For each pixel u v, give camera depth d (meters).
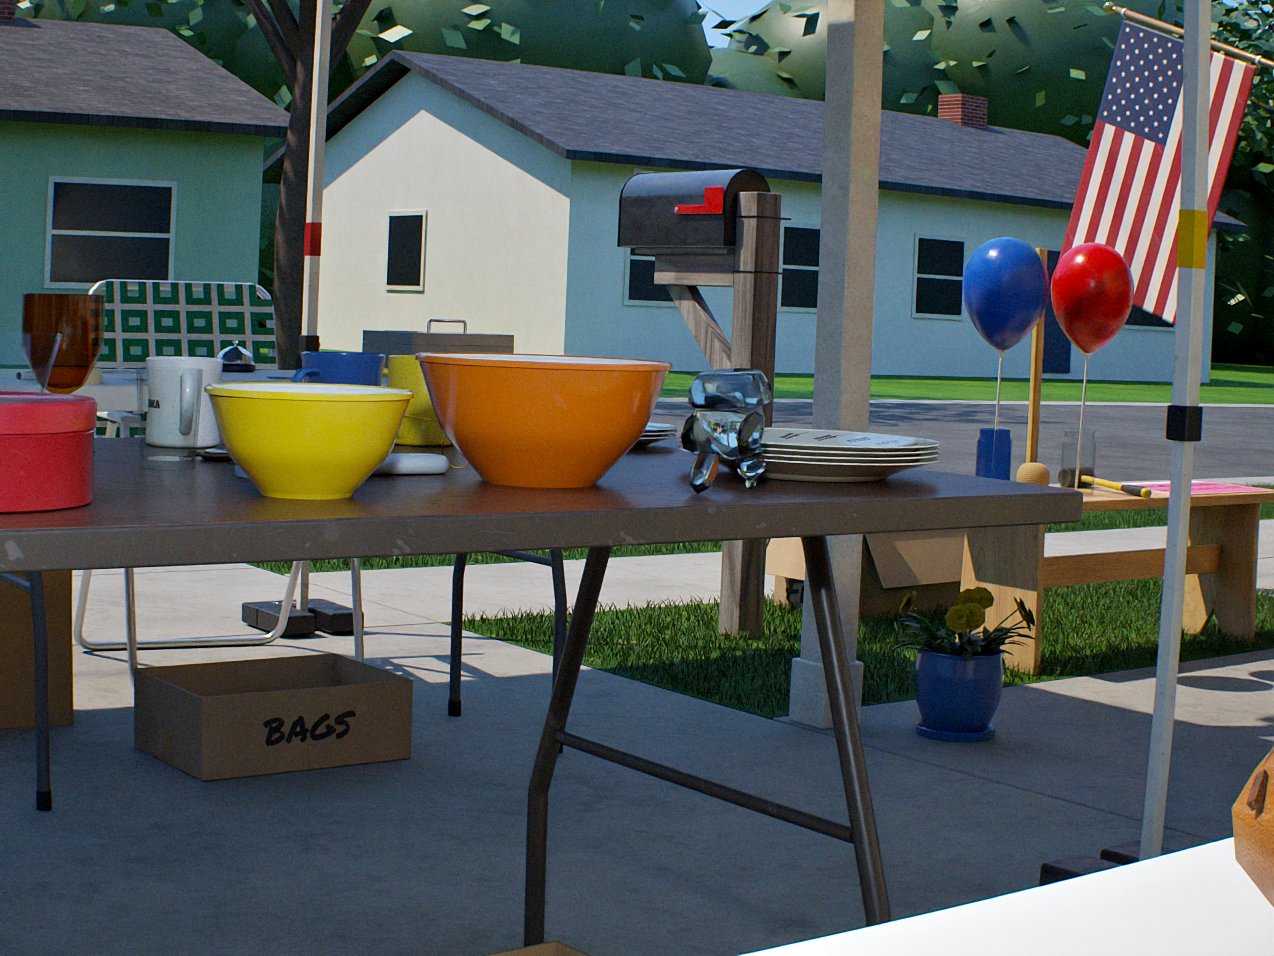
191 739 3.625
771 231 5.401
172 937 2.696
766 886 3.106
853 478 1.911
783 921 2.923
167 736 3.707
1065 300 4.956
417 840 3.290
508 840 3.320
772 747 4.123
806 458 1.859
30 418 1.377
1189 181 2.929
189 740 3.632
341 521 1.443
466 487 1.718
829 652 1.964
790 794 3.720
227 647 4.991
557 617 3.969
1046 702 4.694
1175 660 2.995
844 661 1.964
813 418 4.344
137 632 5.134
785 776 3.866
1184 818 3.583
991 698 4.228
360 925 2.813
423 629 5.415
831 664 1.962
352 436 1.539
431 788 3.653
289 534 1.417
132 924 2.738
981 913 0.538
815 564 1.980
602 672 4.899
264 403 1.517
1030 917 0.535
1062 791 3.790
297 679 4.056
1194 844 3.396
